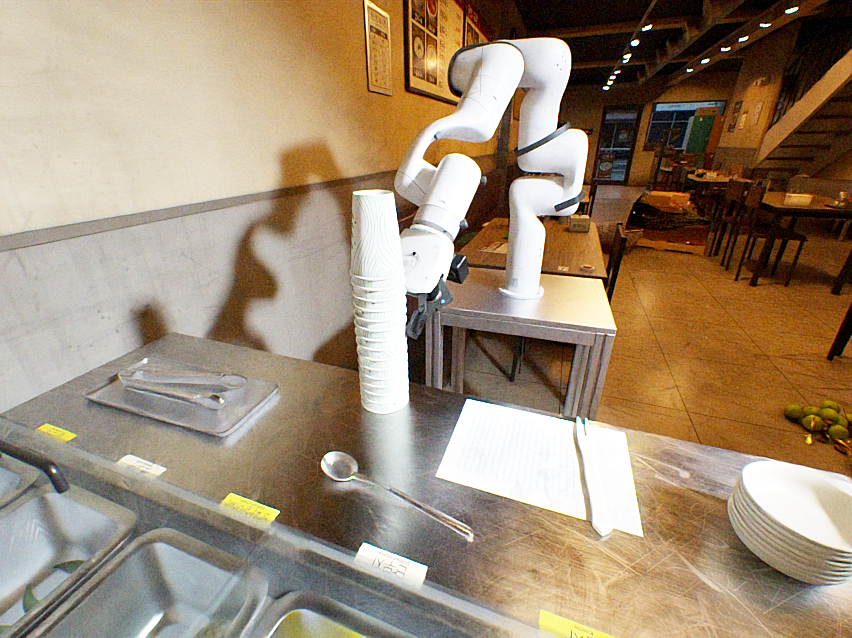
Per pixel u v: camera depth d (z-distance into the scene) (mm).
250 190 1125
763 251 3327
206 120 960
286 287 1332
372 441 541
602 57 7624
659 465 498
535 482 473
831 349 2281
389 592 360
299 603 348
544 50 714
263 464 504
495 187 4491
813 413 1777
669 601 351
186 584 413
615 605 348
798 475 400
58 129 687
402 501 451
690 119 9753
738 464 498
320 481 478
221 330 1091
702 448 524
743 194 3731
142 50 800
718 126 9391
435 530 417
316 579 387
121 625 384
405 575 373
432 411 600
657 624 334
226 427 564
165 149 873
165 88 854
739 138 6671
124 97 780
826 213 3087
